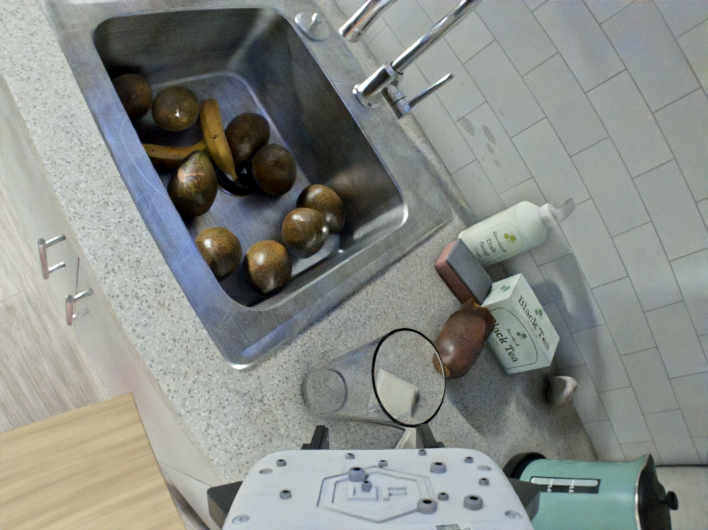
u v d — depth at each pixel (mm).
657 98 487
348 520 108
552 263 706
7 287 959
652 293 601
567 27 524
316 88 670
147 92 539
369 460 153
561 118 593
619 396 709
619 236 607
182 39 571
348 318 514
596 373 727
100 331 634
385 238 598
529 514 147
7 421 861
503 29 586
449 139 736
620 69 504
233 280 611
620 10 468
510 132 658
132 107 526
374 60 751
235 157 643
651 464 487
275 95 727
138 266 380
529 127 633
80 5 414
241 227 648
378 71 629
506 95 634
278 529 103
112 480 337
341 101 653
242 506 118
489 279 668
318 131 704
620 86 514
